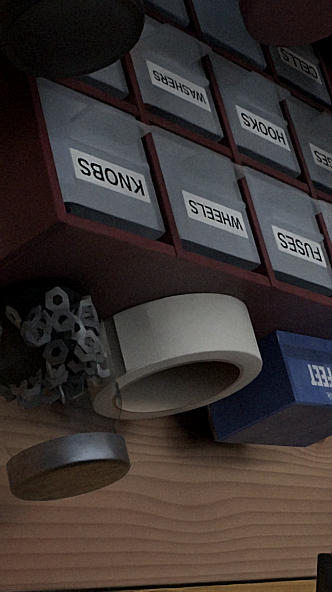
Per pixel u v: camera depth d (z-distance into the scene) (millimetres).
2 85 549
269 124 743
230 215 652
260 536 841
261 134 727
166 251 586
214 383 709
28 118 536
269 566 836
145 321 633
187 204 617
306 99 815
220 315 646
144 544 730
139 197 581
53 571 655
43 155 528
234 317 654
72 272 576
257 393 741
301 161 763
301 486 914
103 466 558
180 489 783
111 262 577
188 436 813
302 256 708
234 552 807
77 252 556
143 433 772
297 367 735
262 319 710
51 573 653
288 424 765
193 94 671
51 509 673
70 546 674
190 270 612
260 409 739
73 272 576
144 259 584
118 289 611
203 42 711
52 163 531
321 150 797
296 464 920
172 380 718
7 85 547
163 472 774
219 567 786
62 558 665
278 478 890
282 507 879
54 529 669
